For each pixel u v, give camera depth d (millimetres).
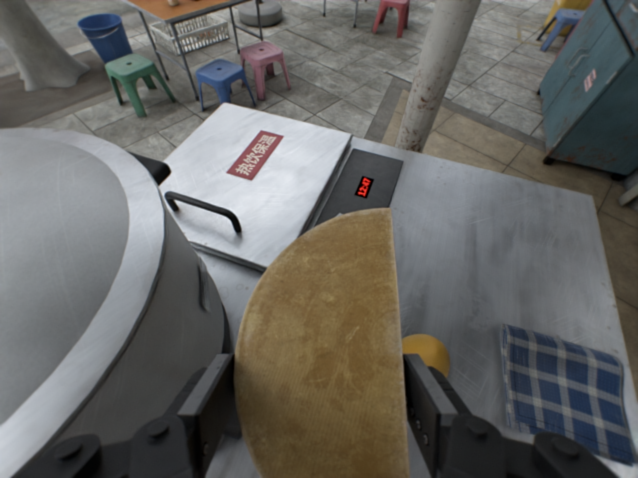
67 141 214
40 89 2058
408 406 108
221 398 102
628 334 1143
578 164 1713
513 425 300
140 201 183
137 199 184
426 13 3020
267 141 530
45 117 1871
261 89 1979
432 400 89
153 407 180
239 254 393
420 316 369
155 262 161
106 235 161
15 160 178
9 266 136
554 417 302
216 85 1715
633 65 1246
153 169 253
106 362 131
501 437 73
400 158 541
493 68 2368
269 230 417
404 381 113
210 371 104
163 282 170
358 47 2537
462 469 64
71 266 145
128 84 1746
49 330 130
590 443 289
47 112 1904
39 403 120
